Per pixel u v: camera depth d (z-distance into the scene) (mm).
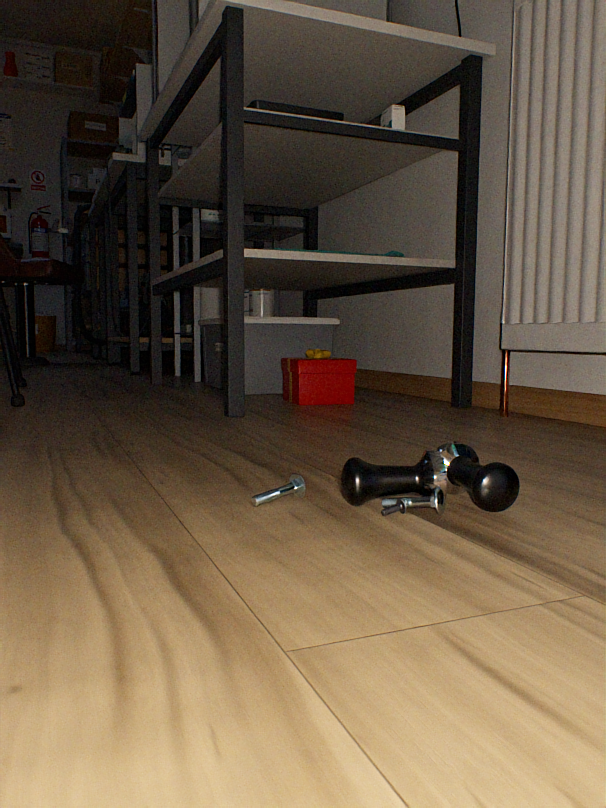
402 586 405
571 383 1201
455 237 1512
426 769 234
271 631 342
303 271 1518
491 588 403
